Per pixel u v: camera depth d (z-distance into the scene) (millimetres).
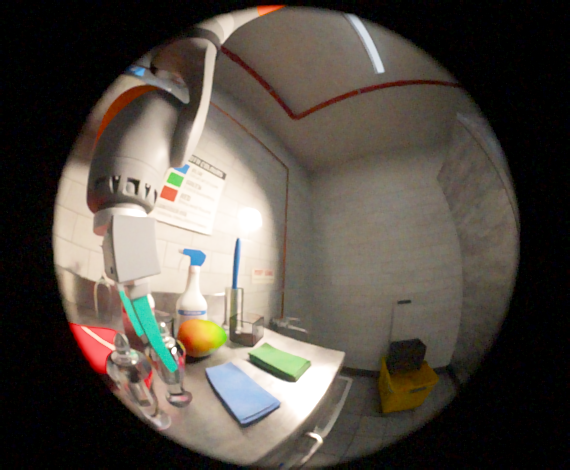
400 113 595
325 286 1240
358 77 433
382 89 456
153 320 68
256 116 876
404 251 866
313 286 1317
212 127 533
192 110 87
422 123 561
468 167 245
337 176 1450
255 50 286
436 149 677
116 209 53
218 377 122
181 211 417
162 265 341
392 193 1016
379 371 638
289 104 781
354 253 1150
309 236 1380
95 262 124
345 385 508
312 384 141
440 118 372
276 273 864
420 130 646
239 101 705
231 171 650
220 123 577
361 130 933
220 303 488
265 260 796
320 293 1251
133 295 54
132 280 50
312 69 451
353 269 1119
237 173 685
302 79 546
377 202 1103
